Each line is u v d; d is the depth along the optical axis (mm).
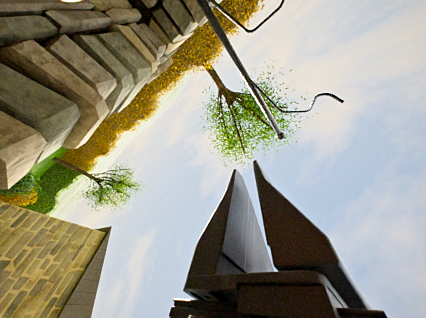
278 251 55
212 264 67
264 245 106
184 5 622
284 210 67
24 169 331
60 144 408
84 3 399
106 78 388
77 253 2858
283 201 71
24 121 262
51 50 310
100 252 3046
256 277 53
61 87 300
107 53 418
